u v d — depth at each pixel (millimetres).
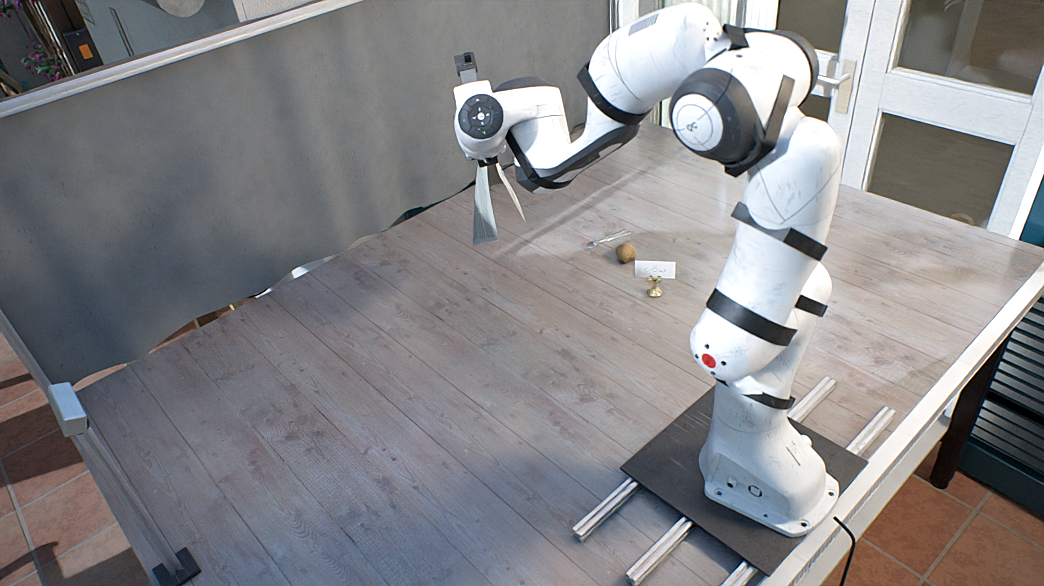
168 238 1667
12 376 3009
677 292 1690
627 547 1189
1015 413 1967
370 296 1798
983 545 2011
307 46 1686
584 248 1868
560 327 1635
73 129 1439
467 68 1291
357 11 1739
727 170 893
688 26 883
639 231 1903
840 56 2104
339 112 1812
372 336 1676
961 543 2021
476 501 1289
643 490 1272
